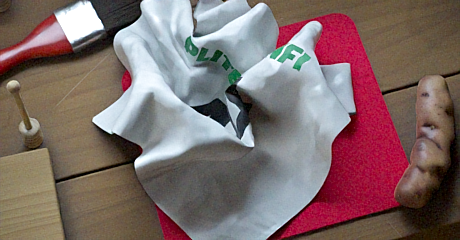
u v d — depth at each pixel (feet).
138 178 3.743
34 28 4.125
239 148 3.714
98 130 3.984
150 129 3.742
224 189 3.835
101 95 4.041
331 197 3.849
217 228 3.783
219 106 3.973
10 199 3.804
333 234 3.807
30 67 4.094
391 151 3.915
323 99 3.651
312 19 4.140
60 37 4.085
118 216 3.849
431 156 3.767
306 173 3.839
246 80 3.753
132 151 3.948
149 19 3.957
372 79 4.033
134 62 3.844
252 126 3.904
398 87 4.034
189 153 3.659
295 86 3.716
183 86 3.893
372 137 3.939
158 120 3.720
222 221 3.788
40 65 4.097
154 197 3.853
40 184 3.824
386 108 3.984
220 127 3.701
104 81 4.065
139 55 3.820
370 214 3.834
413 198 3.746
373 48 4.098
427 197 3.759
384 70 4.060
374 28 4.133
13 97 4.045
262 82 3.728
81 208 3.864
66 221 3.845
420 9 4.162
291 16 4.161
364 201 3.841
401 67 4.064
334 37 4.107
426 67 4.062
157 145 3.729
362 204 3.836
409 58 4.079
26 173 3.842
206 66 3.902
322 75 3.674
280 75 3.709
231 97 3.785
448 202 3.846
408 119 3.978
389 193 3.851
